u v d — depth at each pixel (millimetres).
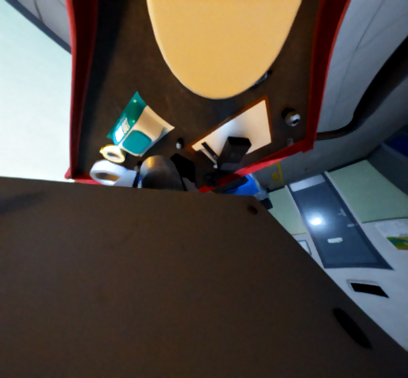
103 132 233
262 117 244
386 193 1604
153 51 135
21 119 293
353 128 211
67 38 474
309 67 162
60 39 467
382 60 670
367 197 1743
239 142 265
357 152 1744
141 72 154
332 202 2101
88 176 364
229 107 221
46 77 376
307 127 280
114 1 97
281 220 2629
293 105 224
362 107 171
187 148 311
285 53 146
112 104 187
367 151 1745
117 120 214
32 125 307
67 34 465
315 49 140
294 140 324
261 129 275
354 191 1890
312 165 2020
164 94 187
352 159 1962
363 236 1644
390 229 1479
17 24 379
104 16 103
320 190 2306
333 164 2072
